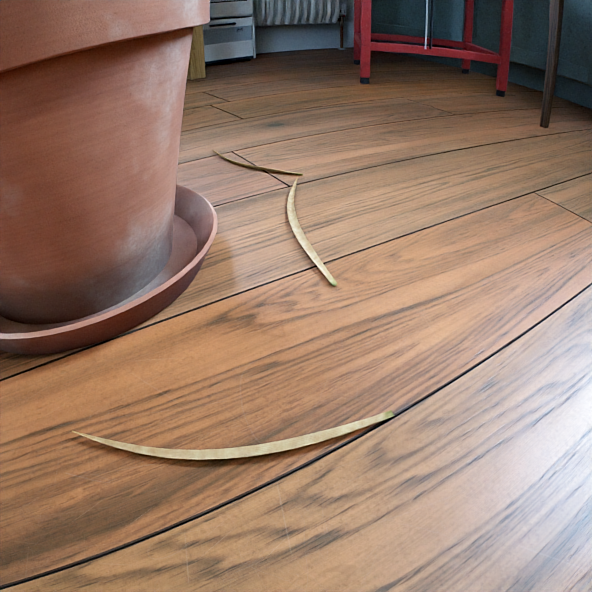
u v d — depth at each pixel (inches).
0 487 10.31
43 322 15.61
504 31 45.70
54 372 14.11
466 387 13.46
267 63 67.42
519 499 10.13
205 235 19.20
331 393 13.50
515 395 13.05
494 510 9.98
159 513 10.23
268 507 10.47
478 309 16.54
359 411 12.91
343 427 12.32
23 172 11.40
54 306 15.15
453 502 10.31
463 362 14.34
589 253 19.90
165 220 17.30
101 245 14.60
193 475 11.20
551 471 10.68
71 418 12.57
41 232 12.97
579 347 14.58
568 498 9.90
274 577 8.95
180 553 9.37
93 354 14.87
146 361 14.63
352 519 10.14
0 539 9.00
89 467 11.21
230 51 67.70
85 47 9.69
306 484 11.01
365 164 28.57
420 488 10.74
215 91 49.39
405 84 52.70
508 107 45.73
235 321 16.26
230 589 8.68
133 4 10.02
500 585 8.30
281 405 13.16
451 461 11.33
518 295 17.20
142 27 10.61
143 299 14.96
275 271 18.76
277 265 19.12
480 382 13.59
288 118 37.99
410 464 11.36
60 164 11.87
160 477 11.11
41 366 14.32
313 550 9.50
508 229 21.68
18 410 12.66
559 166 30.16
